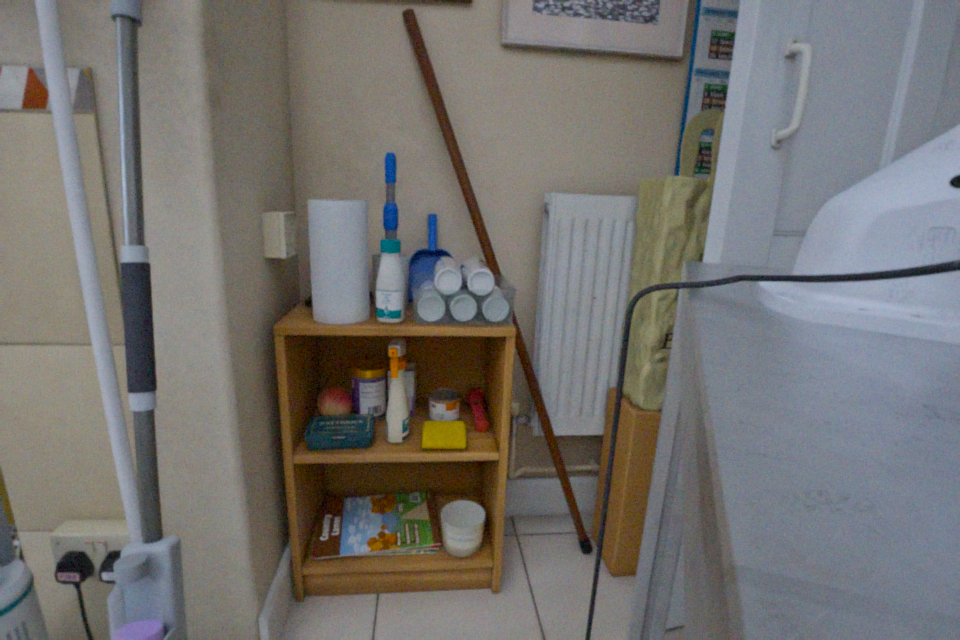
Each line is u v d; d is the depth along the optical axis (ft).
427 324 3.122
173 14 2.067
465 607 3.527
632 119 3.801
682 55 3.713
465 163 3.761
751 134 2.523
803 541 0.277
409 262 3.735
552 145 3.791
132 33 1.904
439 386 4.129
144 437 1.938
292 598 3.513
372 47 3.487
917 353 0.662
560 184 3.875
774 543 0.275
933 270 0.624
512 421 4.079
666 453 1.685
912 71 2.711
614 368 3.970
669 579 1.786
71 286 2.292
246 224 2.700
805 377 0.550
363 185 3.727
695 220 3.229
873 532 0.286
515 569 3.913
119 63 1.888
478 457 3.349
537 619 3.448
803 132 2.659
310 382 3.710
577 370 3.938
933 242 0.766
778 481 0.338
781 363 0.597
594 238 3.666
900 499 0.320
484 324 3.176
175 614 1.951
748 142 2.530
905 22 2.662
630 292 3.688
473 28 3.521
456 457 3.332
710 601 0.282
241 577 2.824
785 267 2.814
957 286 0.758
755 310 0.898
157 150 2.199
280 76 3.275
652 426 3.535
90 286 2.078
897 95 2.759
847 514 0.303
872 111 2.754
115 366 2.187
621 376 1.196
